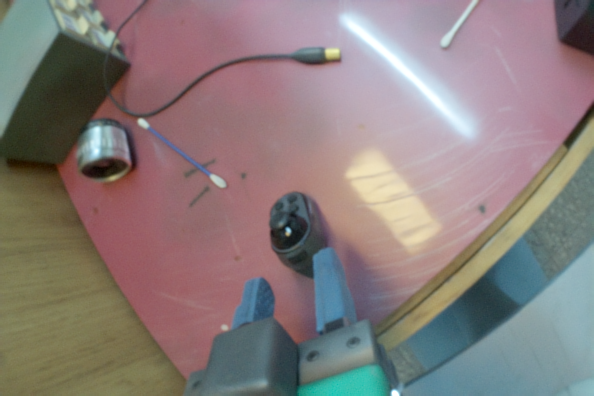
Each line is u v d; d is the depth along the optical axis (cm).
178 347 29.3
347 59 25.6
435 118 23.8
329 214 25.8
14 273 21.0
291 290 26.4
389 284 24.4
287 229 20.8
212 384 8.9
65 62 24.6
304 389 9.4
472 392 28.0
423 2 23.9
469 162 23.0
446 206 23.5
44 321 20.9
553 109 21.0
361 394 8.4
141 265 30.5
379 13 24.9
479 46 22.7
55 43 22.1
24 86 22.6
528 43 21.5
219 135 28.4
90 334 24.2
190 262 28.9
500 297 62.5
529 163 21.7
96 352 23.3
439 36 23.6
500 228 24.4
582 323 24.8
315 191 26.1
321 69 26.2
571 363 24.8
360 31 25.3
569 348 25.0
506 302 58.5
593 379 23.1
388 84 24.7
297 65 26.7
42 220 27.9
